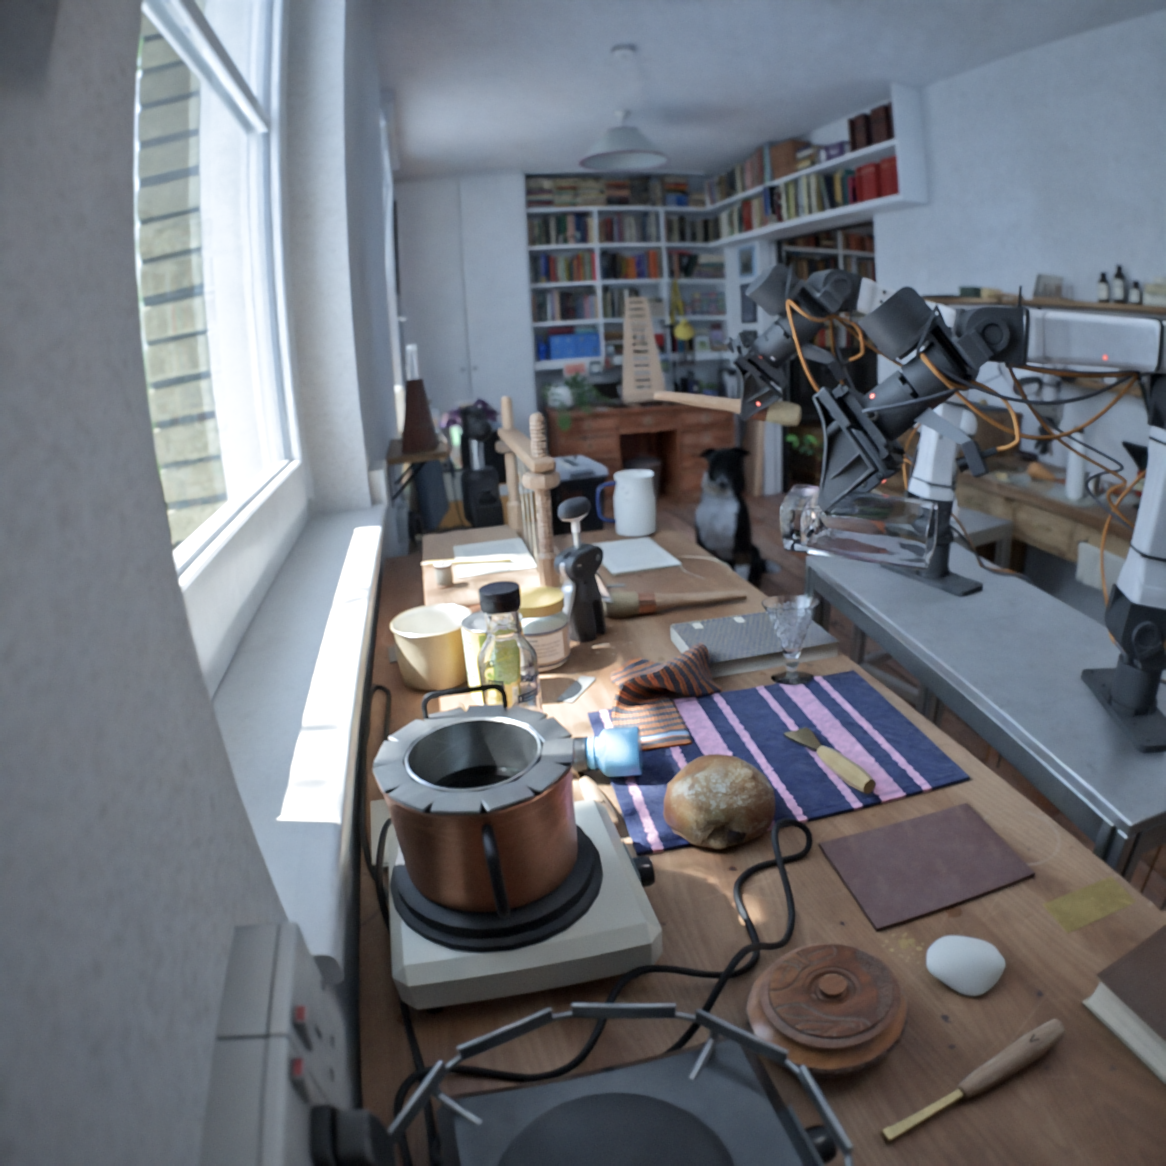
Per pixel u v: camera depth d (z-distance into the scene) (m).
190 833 0.276
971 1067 0.379
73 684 0.196
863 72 2.888
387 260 4.280
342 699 0.683
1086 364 0.631
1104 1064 0.349
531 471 1.111
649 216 5.487
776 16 2.307
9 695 0.155
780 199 4.375
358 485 1.467
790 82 3.143
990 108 2.606
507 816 0.438
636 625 1.138
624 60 2.861
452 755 0.531
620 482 1.570
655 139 4.390
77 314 0.208
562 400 5.401
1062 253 2.499
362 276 1.684
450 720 0.531
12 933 0.129
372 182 2.232
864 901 0.546
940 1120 0.345
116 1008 0.168
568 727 0.858
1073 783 0.655
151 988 0.197
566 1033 0.449
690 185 5.670
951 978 0.442
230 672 0.747
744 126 4.048
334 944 0.386
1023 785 2.052
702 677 0.903
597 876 0.517
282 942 0.292
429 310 5.235
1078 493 2.218
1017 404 3.007
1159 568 0.667
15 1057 0.110
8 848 0.138
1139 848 0.579
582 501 1.031
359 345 1.509
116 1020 0.166
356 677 0.735
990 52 2.366
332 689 0.704
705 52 2.761
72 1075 0.130
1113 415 2.453
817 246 5.934
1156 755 0.656
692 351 5.963
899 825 0.634
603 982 0.494
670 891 0.587
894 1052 0.405
